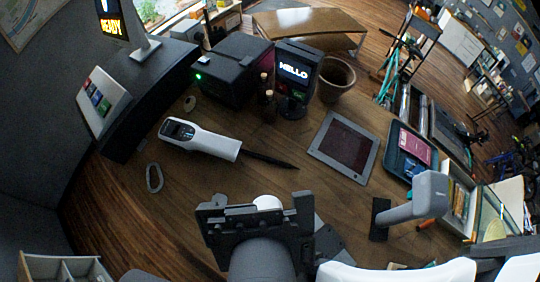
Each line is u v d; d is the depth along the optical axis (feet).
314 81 1.069
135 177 1.340
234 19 7.130
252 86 1.507
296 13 5.376
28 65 1.545
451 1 5.174
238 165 1.365
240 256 0.410
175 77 1.489
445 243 0.927
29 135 2.239
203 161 1.387
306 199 0.531
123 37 1.023
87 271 2.855
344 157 1.346
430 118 4.691
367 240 1.075
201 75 1.323
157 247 3.735
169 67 1.396
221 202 1.233
